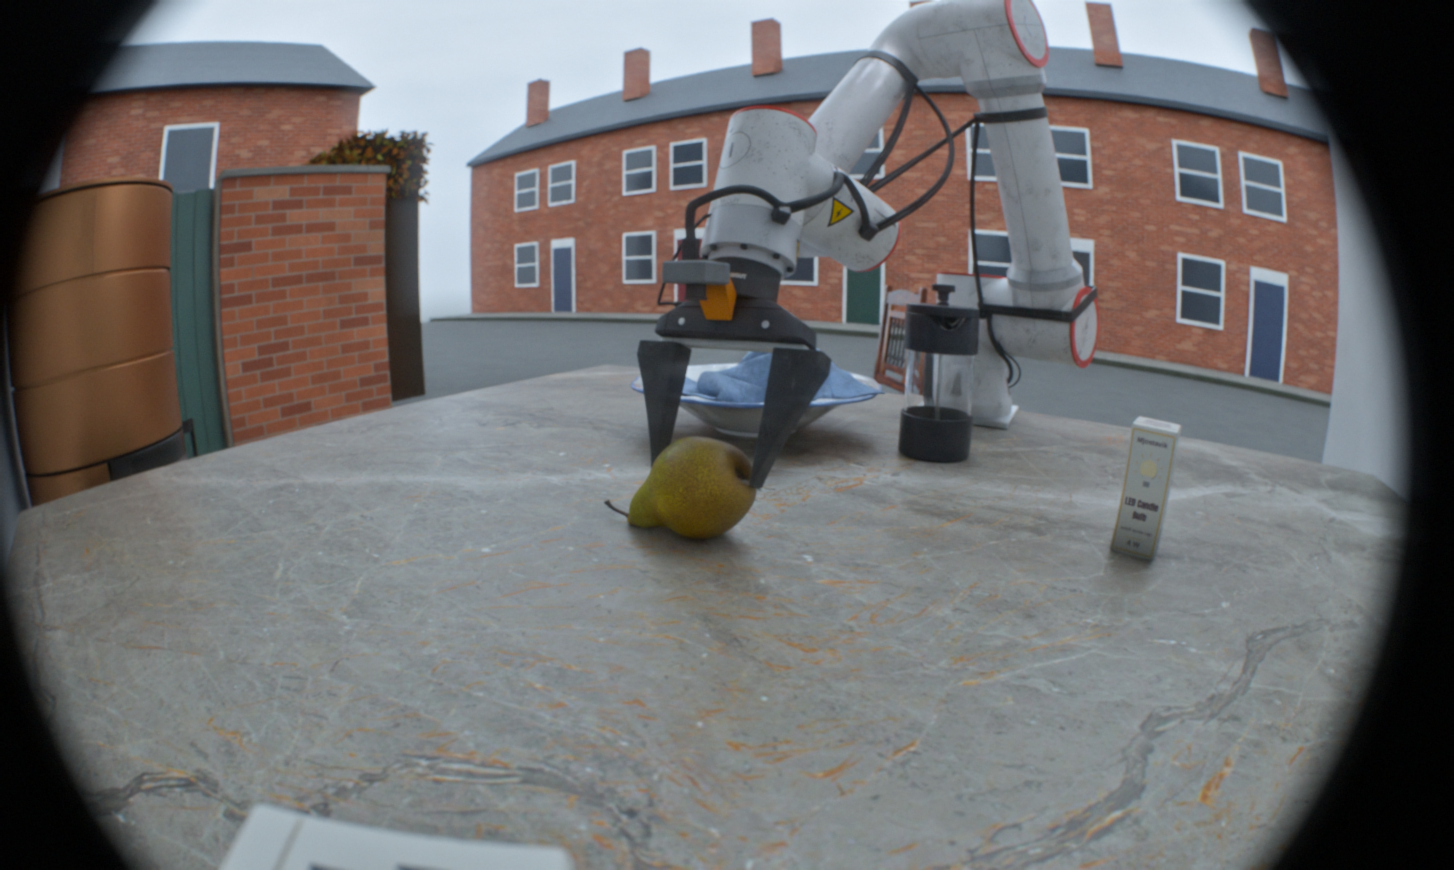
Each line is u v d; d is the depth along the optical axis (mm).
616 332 12592
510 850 86
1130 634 324
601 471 669
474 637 349
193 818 167
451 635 349
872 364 8118
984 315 831
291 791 204
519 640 350
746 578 432
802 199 476
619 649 345
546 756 255
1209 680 260
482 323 17013
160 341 836
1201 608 337
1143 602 359
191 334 2566
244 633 319
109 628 284
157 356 827
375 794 215
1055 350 771
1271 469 648
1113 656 304
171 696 241
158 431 838
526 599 398
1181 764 205
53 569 339
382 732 256
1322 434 4774
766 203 477
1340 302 823
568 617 378
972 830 201
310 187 2941
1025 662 313
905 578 425
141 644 279
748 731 276
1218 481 606
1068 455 726
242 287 2733
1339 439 839
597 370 1384
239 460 702
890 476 651
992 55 597
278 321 2974
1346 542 389
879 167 644
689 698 302
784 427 467
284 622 340
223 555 424
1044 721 261
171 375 893
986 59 605
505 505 567
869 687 306
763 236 475
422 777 231
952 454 692
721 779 244
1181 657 288
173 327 2460
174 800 172
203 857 149
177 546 429
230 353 2748
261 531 480
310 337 3172
